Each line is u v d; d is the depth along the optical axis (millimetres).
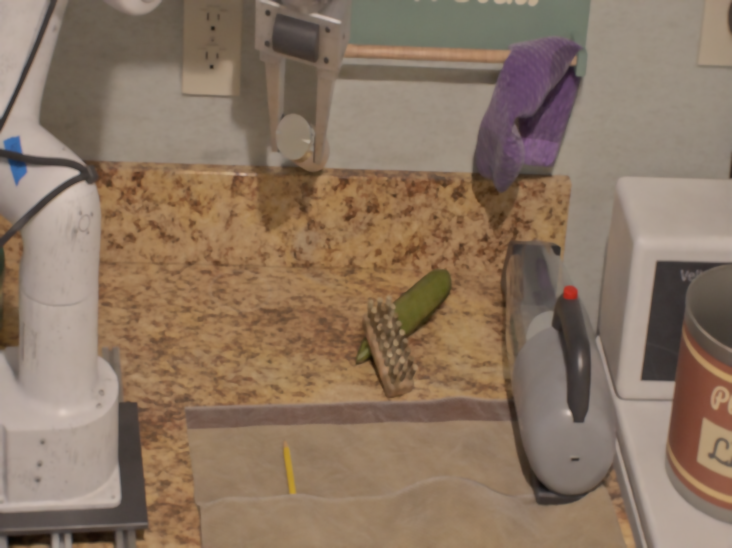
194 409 2228
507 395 2300
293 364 2310
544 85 2318
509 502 2138
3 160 1970
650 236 2230
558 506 2149
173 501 2109
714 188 2318
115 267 2429
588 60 2409
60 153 1957
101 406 2035
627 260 2261
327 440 2206
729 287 2214
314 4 2118
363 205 2436
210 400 2246
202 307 2381
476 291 2456
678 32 2405
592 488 2143
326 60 2164
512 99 2310
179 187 2404
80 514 2036
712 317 2223
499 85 2328
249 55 2366
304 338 2351
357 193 2429
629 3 2384
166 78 2368
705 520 2159
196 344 2324
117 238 2423
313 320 2380
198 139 2403
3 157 1960
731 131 2465
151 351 2306
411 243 2463
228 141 2408
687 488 2172
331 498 2133
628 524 2143
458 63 2395
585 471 2124
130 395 2240
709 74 2432
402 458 2194
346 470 2170
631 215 2264
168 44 2351
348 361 2324
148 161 2409
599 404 2117
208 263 2448
